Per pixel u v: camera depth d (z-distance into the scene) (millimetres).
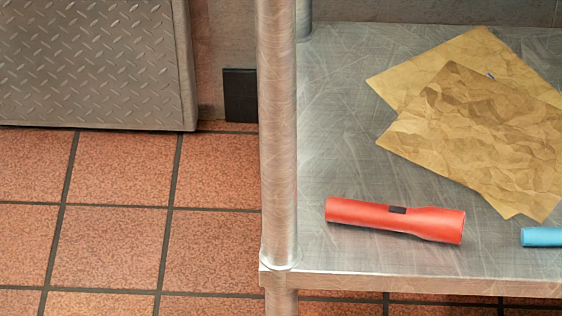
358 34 1850
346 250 1622
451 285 1609
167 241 1947
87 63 1945
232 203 1986
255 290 1890
